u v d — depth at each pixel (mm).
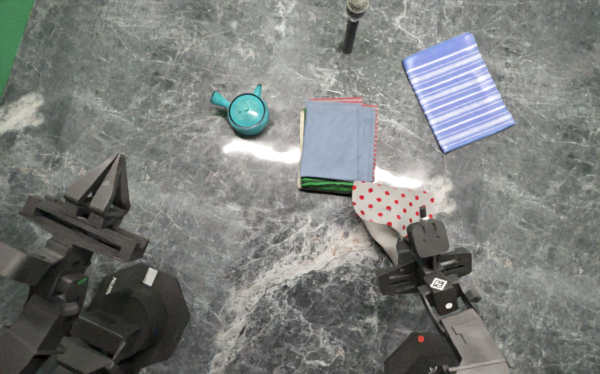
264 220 708
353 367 666
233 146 731
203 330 682
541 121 723
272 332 678
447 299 451
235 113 684
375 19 763
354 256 694
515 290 678
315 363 668
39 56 770
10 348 379
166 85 754
